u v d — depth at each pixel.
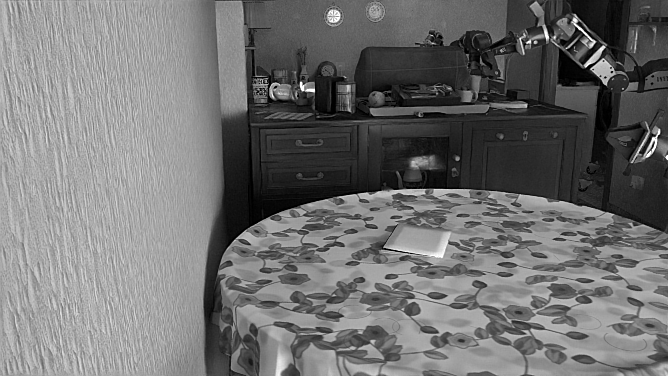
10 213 0.266
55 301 0.322
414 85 2.664
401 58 2.839
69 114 0.365
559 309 1.184
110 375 0.436
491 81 5.576
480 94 3.231
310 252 1.490
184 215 1.000
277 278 1.339
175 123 0.929
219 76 2.691
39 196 0.305
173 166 0.880
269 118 2.437
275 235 1.609
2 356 0.249
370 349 1.046
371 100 2.611
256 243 1.549
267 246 1.531
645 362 0.982
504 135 2.533
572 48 1.633
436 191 1.989
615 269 1.372
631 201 3.962
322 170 2.464
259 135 2.554
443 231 1.624
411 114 2.520
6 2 0.270
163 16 0.833
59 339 0.325
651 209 3.761
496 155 2.554
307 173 2.453
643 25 3.604
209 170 1.724
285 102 2.938
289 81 5.581
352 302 1.223
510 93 3.039
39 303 0.297
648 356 1.007
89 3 0.423
